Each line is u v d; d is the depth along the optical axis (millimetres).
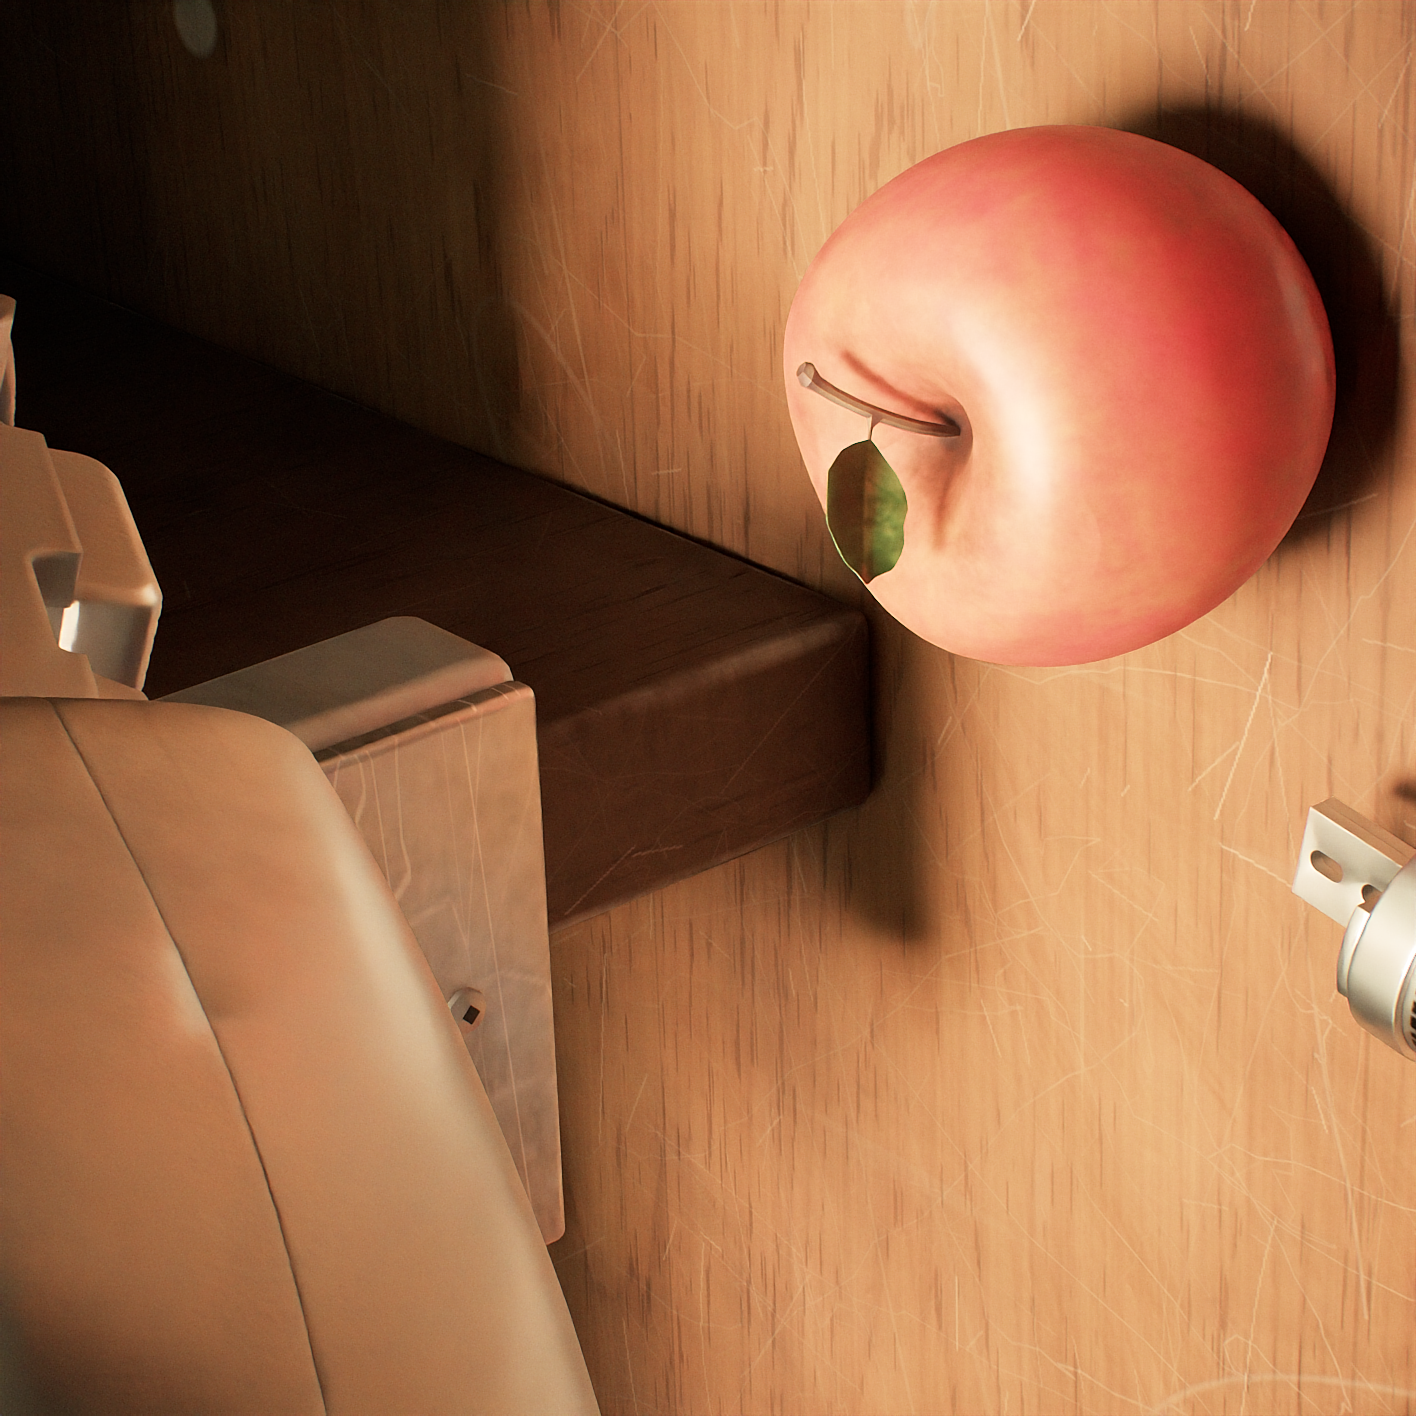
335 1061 179
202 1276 165
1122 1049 535
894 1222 586
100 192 672
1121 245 435
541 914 482
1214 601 452
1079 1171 550
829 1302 605
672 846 534
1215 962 515
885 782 557
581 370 582
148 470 603
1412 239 453
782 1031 593
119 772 194
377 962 187
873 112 517
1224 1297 534
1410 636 472
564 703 521
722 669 531
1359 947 452
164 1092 172
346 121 610
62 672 209
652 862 532
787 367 459
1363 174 456
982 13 496
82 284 686
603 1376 662
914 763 550
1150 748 513
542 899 481
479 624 545
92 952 179
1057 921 537
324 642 480
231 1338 164
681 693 527
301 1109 175
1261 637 491
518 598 553
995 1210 567
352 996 184
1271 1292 526
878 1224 589
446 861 469
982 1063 559
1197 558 441
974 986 555
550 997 487
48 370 645
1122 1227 546
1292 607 485
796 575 558
